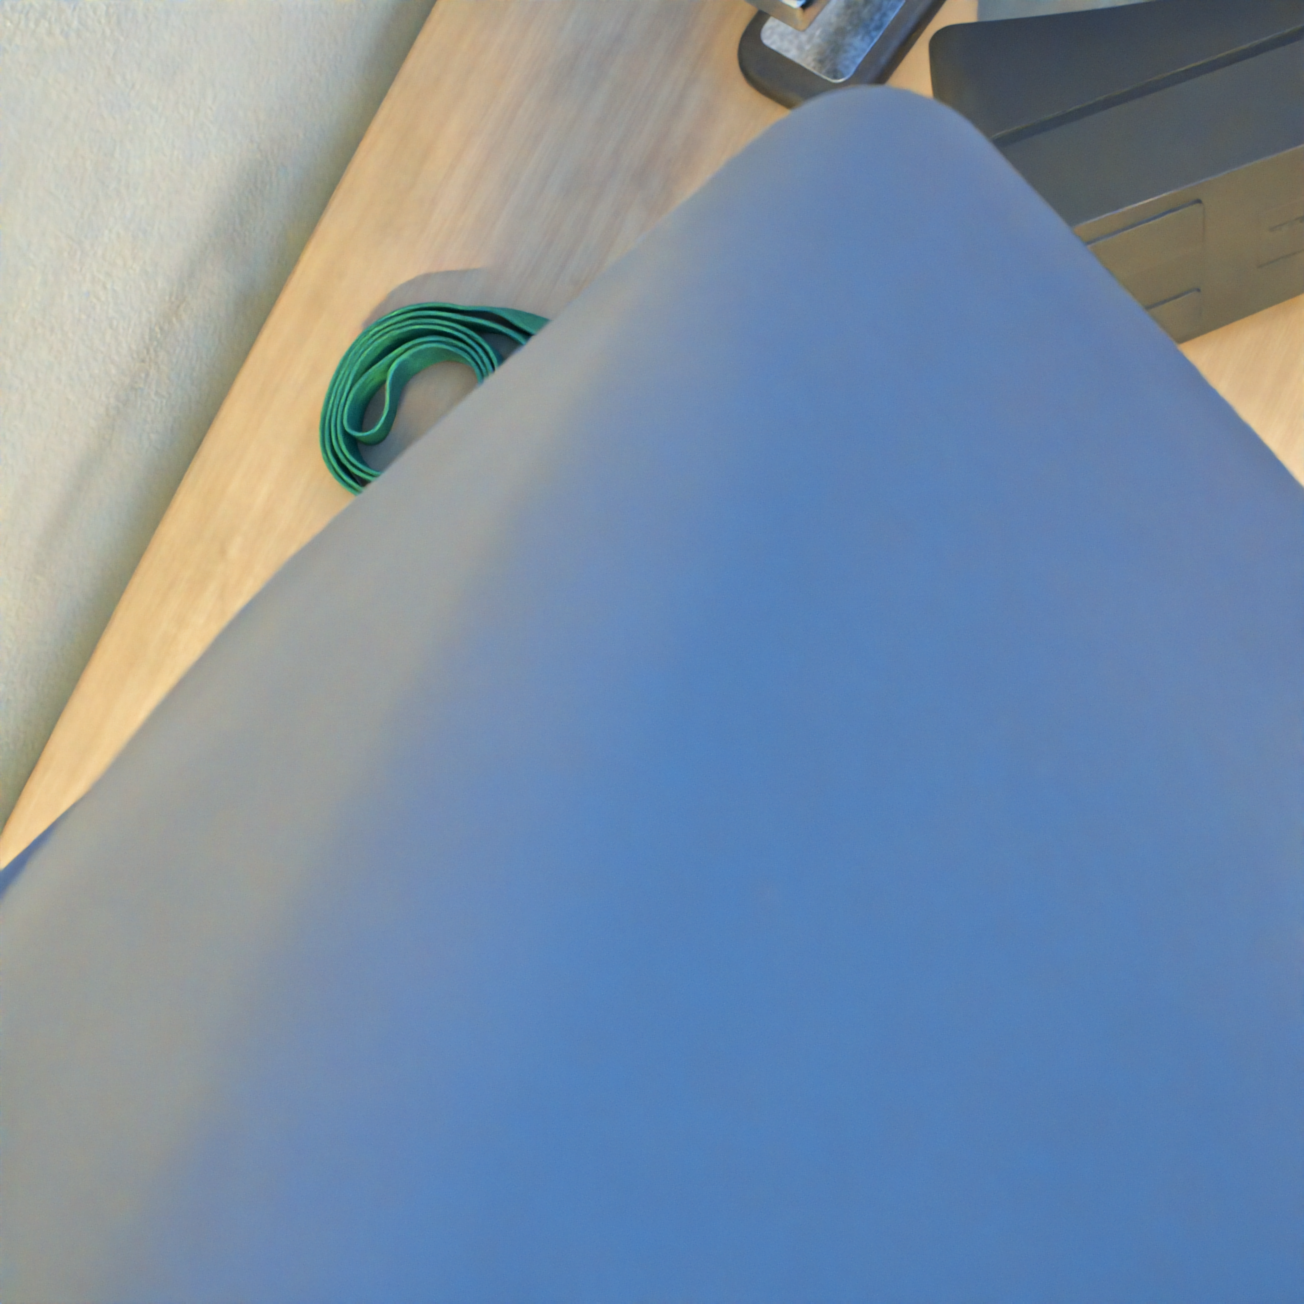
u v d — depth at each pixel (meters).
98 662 0.446
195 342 0.453
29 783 0.445
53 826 0.081
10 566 0.425
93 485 0.441
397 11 0.469
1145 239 0.339
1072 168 0.335
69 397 0.419
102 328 0.419
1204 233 0.344
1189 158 0.331
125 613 0.447
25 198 0.379
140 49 0.390
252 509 0.443
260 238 0.459
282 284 0.476
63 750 0.443
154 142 0.407
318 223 0.456
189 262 0.437
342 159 0.476
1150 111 0.335
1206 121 0.332
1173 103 0.335
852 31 0.414
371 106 0.477
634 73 0.438
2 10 0.351
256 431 0.447
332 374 0.444
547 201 0.438
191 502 0.448
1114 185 0.332
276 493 0.442
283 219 0.464
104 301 0.416
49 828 0.081
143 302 0.428
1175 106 0.335
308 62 0.445
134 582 0.448
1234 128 0.331
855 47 0.413
